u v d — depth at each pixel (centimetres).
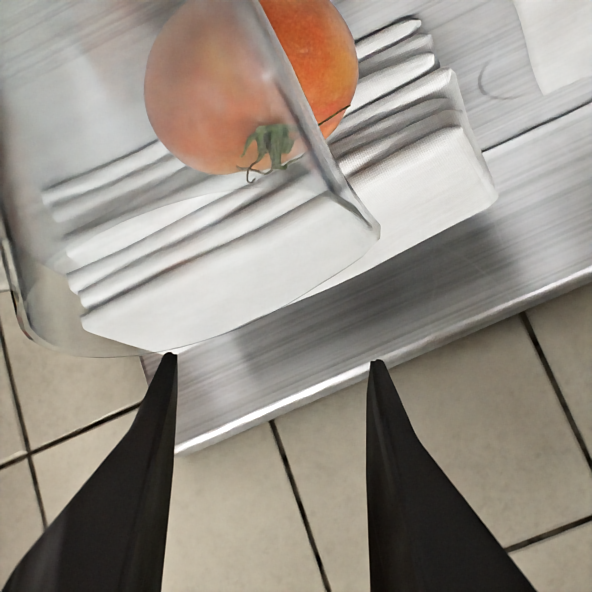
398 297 55.0
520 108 53.0
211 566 56.6
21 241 48.3
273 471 57.0
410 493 19.5
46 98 39.2
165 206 42.7
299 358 55.8
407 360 55.4
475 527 18.8
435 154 39.7
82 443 61.2
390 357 54.3
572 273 52.5
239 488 57.4
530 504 52.2
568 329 54.2
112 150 43.9
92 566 17.6
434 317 54.1
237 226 42.1
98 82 39.3
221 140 35.0
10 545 60.8
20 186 44.0
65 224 44.4
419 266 55.2
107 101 40.6
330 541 54.9
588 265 52.3
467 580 17.8
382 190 40.8
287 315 56.8
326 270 47.0
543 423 53.2
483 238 54.5
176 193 42.8
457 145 39.8
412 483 19.7
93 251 43.3
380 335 54.8
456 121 40.2
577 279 52.5
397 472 20.1
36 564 17.5
